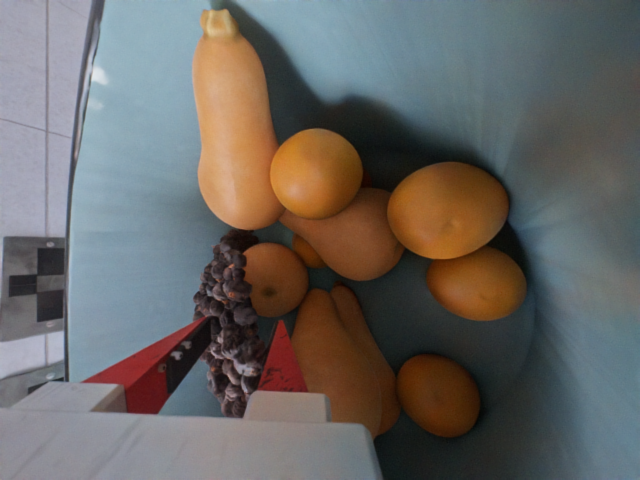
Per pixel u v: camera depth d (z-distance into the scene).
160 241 0.195
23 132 0.355
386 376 0.166
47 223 0.347
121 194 0.160
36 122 0.371
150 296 0.195
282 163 0.106
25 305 0.302
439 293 0.139
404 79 0.083
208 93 0.089
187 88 0.123
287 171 0.105
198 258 0.225
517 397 0.125
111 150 0.140
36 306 0.309
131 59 0.104
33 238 0.325
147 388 0.069
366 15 0.062
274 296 0.176
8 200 0.323
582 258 0.058
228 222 0.155
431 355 0.157
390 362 0.201
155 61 0.106
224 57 0.081
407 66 0.074
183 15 0.086
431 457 0.146
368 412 0.109
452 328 0.172
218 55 0.081
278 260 0.175
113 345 0.170
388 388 0.161
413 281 0.190
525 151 0.059
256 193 0.134
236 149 0.110
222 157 0.114
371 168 0.215
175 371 0.081
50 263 0.336
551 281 0.094
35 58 0.394
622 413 0.051
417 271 0.188
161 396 0.076
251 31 0.090
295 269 0.180
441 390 0.136
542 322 0.117
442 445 0.151
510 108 0.052
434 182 0.095
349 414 0.104
